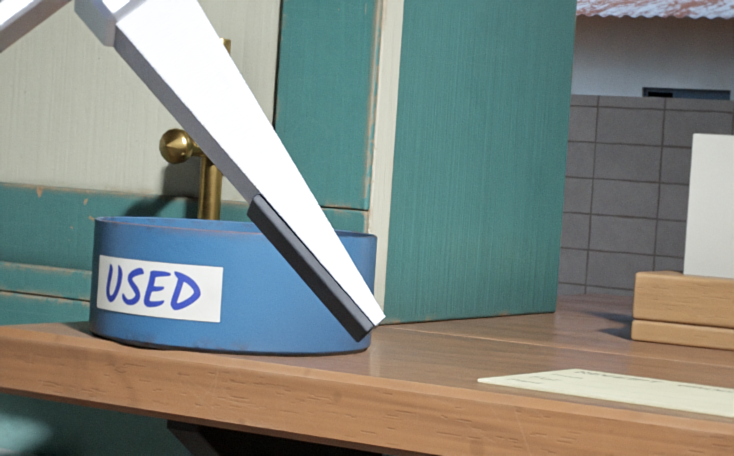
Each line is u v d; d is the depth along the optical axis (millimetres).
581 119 11859
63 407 960
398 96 859
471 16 913
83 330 747
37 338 727
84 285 893
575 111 11881
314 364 677
